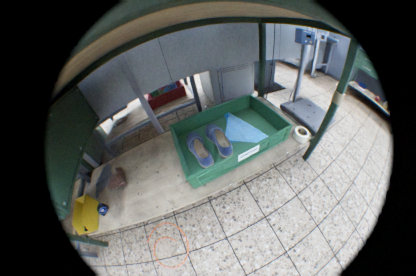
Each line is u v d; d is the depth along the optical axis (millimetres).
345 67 295
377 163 597
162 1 66
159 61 624
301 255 442
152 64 617
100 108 613
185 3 86
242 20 524
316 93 1382
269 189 735
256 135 728
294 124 767
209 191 574
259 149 618
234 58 803
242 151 545
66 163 261
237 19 513
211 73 1027
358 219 432
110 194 608
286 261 445
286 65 2207
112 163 777
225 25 596
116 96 631
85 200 462
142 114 1143
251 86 1296
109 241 570
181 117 1337
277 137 627
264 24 568
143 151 802
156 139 857
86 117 442
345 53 1205
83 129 406
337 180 653
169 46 583
